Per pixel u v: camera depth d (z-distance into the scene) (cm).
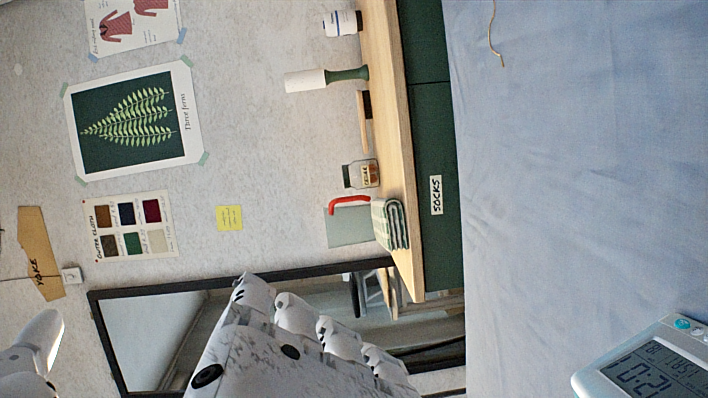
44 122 123.4
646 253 26.7
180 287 133.6
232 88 124.6
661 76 22.9
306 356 12.2
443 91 81.4
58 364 140.7
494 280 59.8
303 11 121.0
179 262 134.5
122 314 135.8
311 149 129.2
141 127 125.4
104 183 128.3
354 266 134.5
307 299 137.1
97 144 125.6
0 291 134.1
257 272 136.2
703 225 20.9
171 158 127.7
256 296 15.8
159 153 127.2
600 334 33.4
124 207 129.9
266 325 13.4
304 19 121.5
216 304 136.2
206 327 137.8
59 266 133.1
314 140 128.7
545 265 43.4
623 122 27.7
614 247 30.7
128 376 140.7
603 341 32.9
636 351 22.2
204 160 128.3
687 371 18.4
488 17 48.7
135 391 142.1
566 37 33.2
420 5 77.9
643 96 25.0
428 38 79.2
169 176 128.9
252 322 13.1
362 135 119.2
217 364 9.9
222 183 130.1
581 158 34.2
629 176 27.9
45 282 133.9
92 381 142.5
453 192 85.4
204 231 132.8
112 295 133.3
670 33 21.2
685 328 21.4
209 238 133.3
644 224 26.7
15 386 8.9
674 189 23.3
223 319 12.5
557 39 34.7
